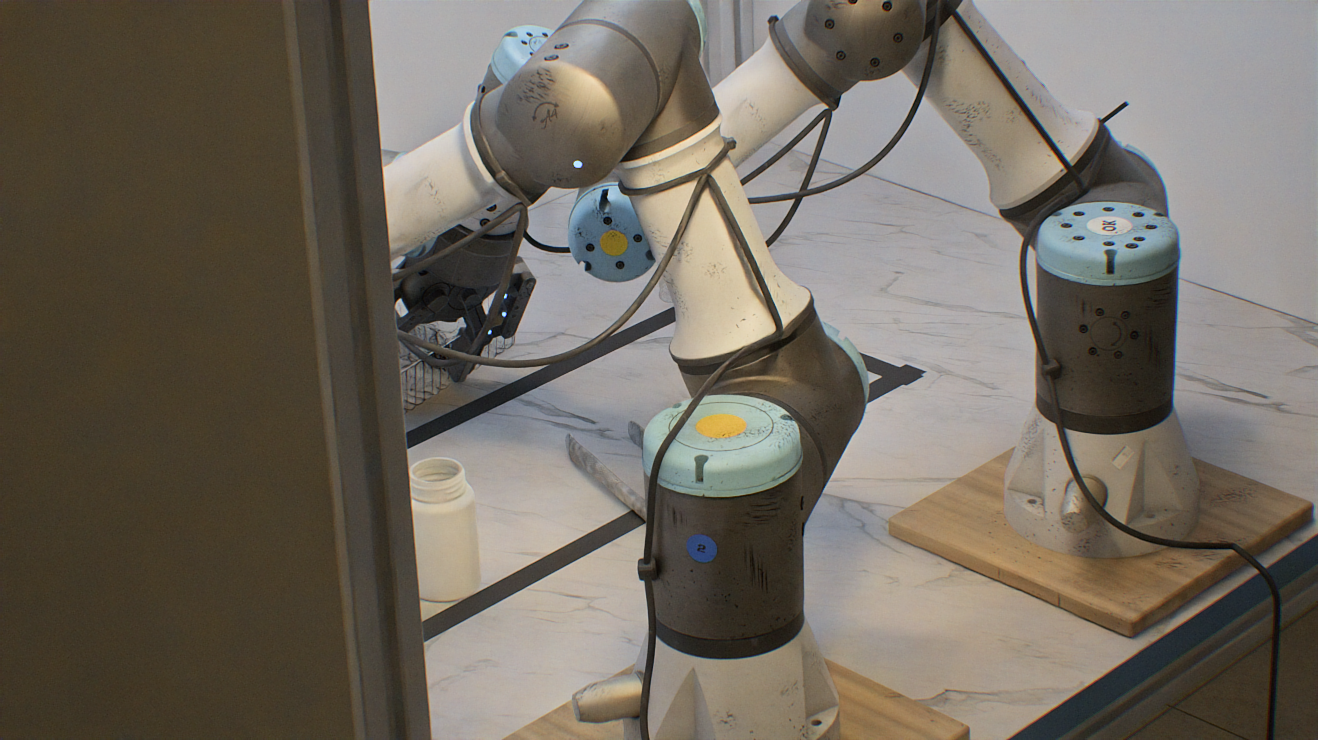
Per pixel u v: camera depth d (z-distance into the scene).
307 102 1.300
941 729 1.830
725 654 1.758
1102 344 1.954
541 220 2.554
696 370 1.826
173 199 1.388
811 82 1.939
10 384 1.556
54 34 1.411
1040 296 1.977
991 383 2.258
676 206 1.791
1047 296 1.966
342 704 1.434
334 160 1.321
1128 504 1.989
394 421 1.393
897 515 2.062
